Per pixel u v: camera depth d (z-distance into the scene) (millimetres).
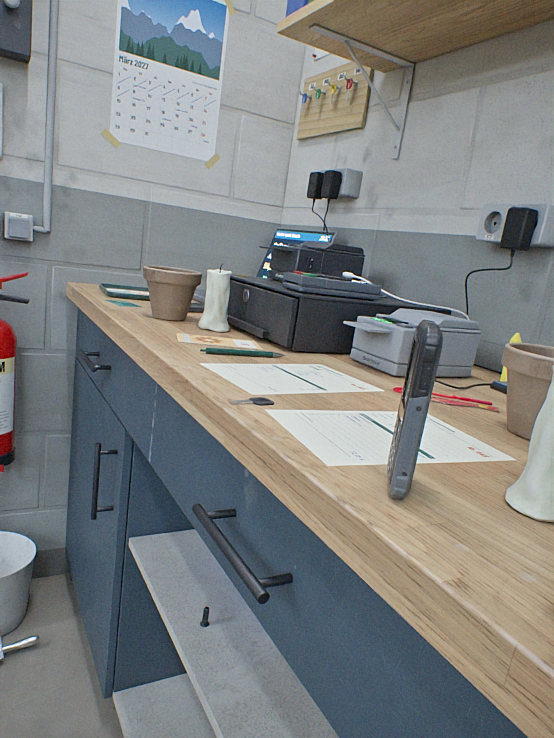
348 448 495
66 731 1219
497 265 1036
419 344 371
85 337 1412
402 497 395
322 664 457
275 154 1690
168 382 721
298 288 935
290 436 506
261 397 614
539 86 961
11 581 1420
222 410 565
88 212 1486
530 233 904
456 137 1125
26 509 1641
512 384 608
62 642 1474
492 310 1046
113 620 1159
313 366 838
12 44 1243
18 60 1309
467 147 1101
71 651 1447
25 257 1446
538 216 904
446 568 318
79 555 1480
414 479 446
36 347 1522
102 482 1224
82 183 1459
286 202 1733
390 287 1301
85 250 1510
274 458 468
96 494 1100
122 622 1167
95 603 1288
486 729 311
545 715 247
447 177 1146
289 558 504
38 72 1343
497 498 431
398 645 376
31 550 1551
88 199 1477
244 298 1057
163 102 1495
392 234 1295
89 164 1454
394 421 603
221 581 1016
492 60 1048
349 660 424
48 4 1314
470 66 1095
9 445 1428
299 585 489
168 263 1630
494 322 1042
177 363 729
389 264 1304
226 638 871
